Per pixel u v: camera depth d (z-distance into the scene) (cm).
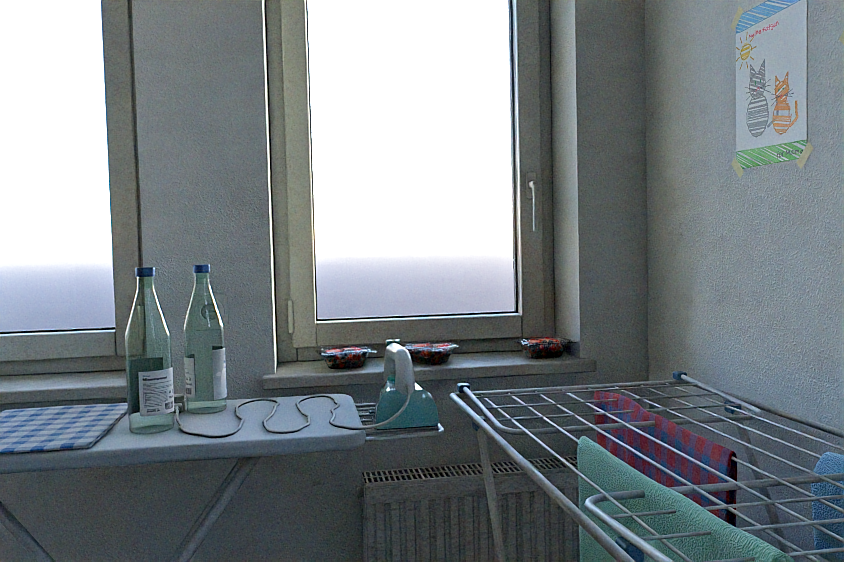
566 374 188.0
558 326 203.4
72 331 185.4
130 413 137.5
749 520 82.6
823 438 128.1
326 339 193.0
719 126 156.2
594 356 189.0
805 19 128.9
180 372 172.5
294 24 188.2
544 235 203.7
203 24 170.0
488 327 199.9
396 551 168.6
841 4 120.6
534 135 199.7
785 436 138.1
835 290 124.0
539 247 201.3
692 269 168.7
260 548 177.3
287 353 193.7
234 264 173.5
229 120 171.9
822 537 102.9
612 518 82.7
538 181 195.9
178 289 171.6
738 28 148.2
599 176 187.2
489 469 131.7
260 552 177.4
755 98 143.5
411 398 137.0
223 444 127.1
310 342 192.3
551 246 204.1
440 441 183.4
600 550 107.7
